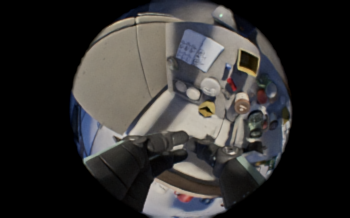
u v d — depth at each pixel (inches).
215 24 16.13
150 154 2.07
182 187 7.31
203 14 11.99
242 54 6.66
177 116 22.83
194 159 16.33
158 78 19.83
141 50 9.78
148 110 23.28
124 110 13.57
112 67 6.65
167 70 19.11
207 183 11.94
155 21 6.08
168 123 21.45
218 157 1.97
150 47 11.02
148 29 6.93
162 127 20.67
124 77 10.13
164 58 17.05
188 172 14.26
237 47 6.37
